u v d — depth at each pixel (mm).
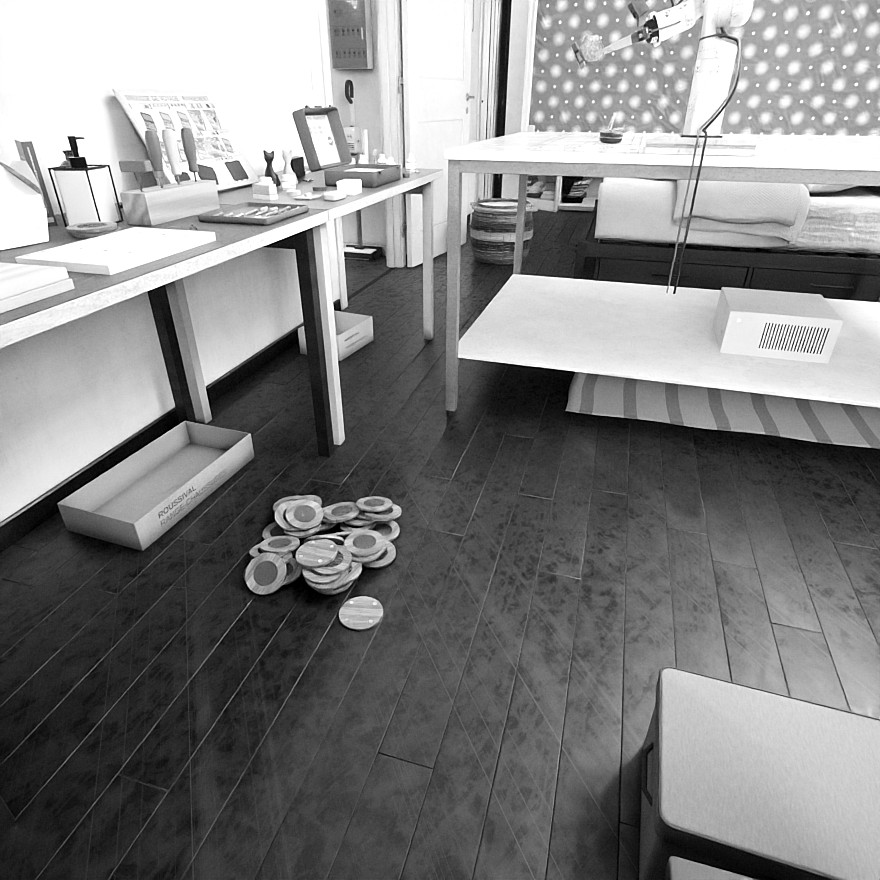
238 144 2046
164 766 1039
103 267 996
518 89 5842
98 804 983
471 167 1763
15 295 837
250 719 1118
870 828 757
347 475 1847
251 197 1804
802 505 1708
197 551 1536
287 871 897
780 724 884
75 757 1053
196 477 1685
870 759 837
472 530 1609
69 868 901
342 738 1084
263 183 1764
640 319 2446
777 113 2477
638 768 1035
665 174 1619
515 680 1193
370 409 2243
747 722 887
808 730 875
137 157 1787
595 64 2590
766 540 1572
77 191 1339
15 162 1216
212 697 1159
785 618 1335
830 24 2298
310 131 2055
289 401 2303
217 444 1970
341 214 1681
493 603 1376
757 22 2360
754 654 1248
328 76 2788
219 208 1619
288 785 1010
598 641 1278
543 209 6344
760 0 2327
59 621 1329
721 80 1501
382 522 1625
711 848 754
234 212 1535
